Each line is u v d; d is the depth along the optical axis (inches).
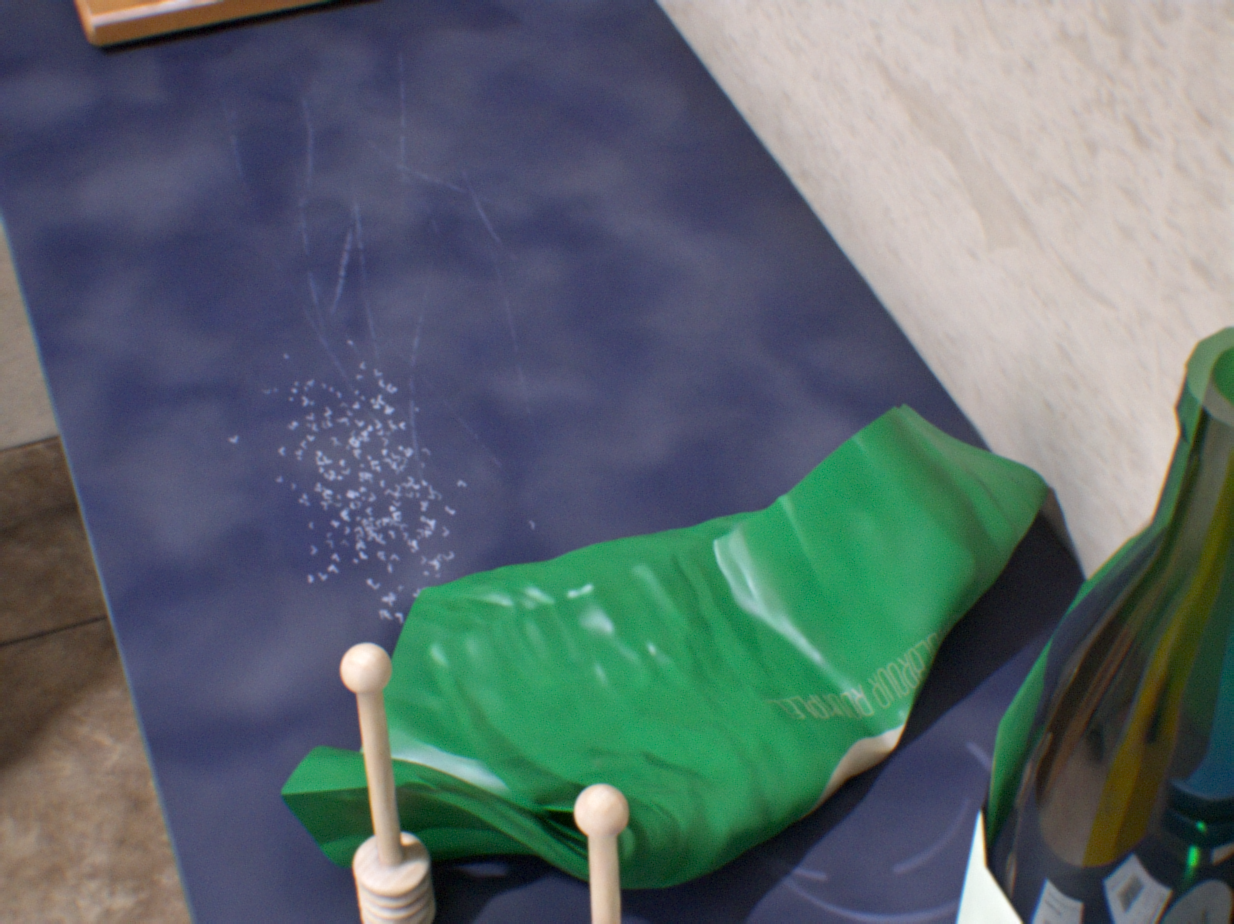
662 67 34.49
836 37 29.31
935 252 28.02
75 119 33.52
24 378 75.56
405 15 35.72
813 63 30.34
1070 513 26.20
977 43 25.33
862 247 30.37
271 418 28.31
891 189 28.86
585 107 33.66
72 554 78.60
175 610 25.77
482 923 22.44
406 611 25.73
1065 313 24.96
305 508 27.05
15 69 34.59
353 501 27.14
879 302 30.07
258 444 27.94
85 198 31.98
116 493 27.28
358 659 19.48
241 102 33.84
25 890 67.65
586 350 29.29
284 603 25.84
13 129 33.33
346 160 32.65
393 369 29.03
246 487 27.34
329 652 25.26
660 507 27.02
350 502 27.13
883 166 28.91
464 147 32.88
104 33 34.56
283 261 30.81
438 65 34.58
